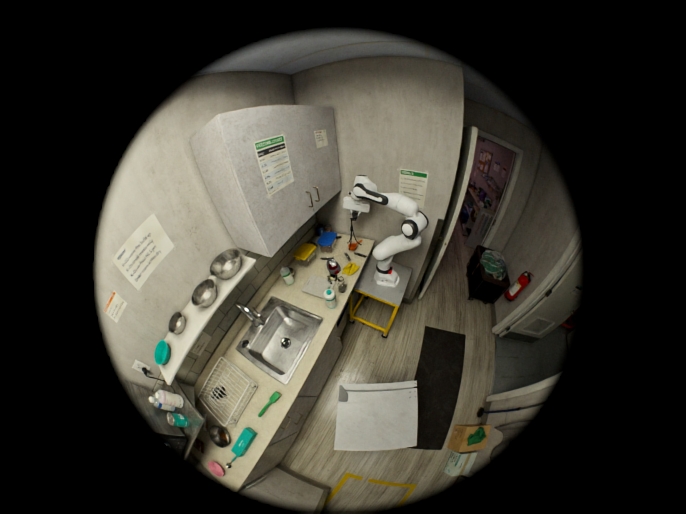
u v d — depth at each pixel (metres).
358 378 1.554
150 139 0.200
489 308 1.817
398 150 0.907
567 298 0.518
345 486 0.648
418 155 0.870
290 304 1.199
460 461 0.505
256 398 0.745
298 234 1.506
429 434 0.971
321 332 1.041
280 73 0.539
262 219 0.691
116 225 0.208
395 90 0.570
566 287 0.503
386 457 0.884
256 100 0.570
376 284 1.385
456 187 1.103
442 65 0.271
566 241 0.438
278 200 0.744
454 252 2.651
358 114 0.800
